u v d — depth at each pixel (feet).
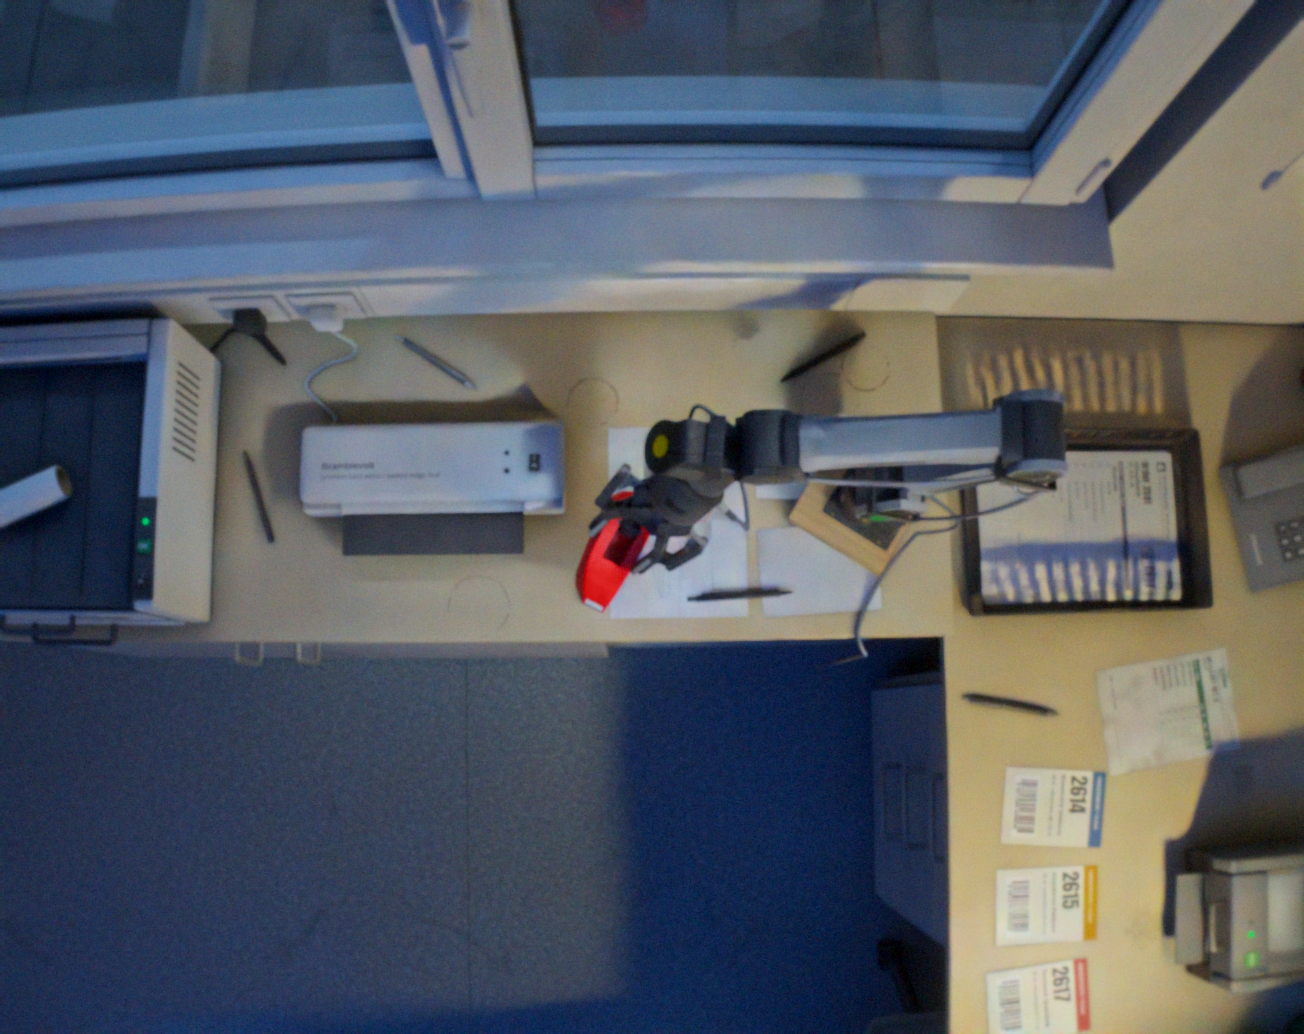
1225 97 3.353
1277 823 5.061
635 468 5.124
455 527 4.973
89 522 4.528
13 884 7.345
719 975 7.282
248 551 5.066
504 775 7.486
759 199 4.345
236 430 5.153
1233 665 5.181
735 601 5.033
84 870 7.367
